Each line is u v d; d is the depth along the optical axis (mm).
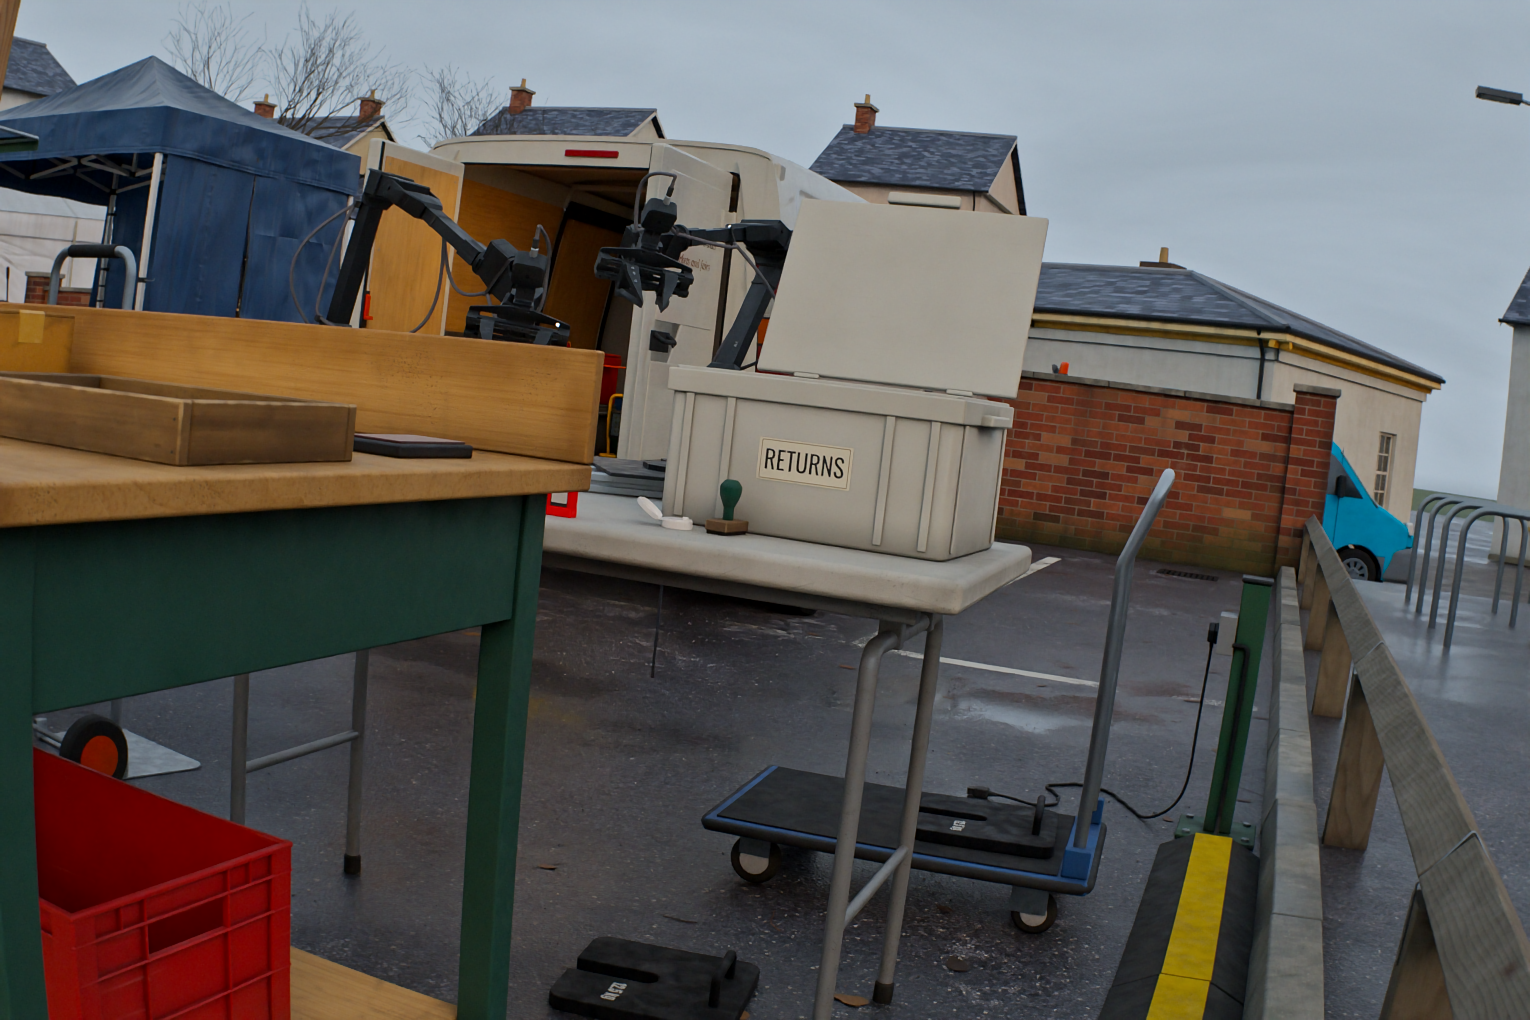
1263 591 3304
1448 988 1216
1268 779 3832
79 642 843
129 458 948
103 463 895
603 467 2369
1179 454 10756
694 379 1958
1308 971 2192
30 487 748
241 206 8655
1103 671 2546
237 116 9262
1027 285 2169
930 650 2186
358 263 2302
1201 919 2604
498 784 1397
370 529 1144
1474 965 1216
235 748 2152
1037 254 2181
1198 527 10722
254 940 1232
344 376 1507
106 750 2639
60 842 1383
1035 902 2588
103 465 883
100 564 856
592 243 7468
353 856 2503
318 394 1520
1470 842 1557
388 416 1488
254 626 1016
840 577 1715
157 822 1324
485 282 2193
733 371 1944
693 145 5532
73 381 1180
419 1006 1443
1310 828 3110
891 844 2655
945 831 2689
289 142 8965
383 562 1167
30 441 983
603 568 1869
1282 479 10480
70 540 827
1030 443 11161
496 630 1391
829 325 2247
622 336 7820
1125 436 10898
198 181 8226
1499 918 1272
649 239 2224
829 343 2236
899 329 2208
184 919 1319
